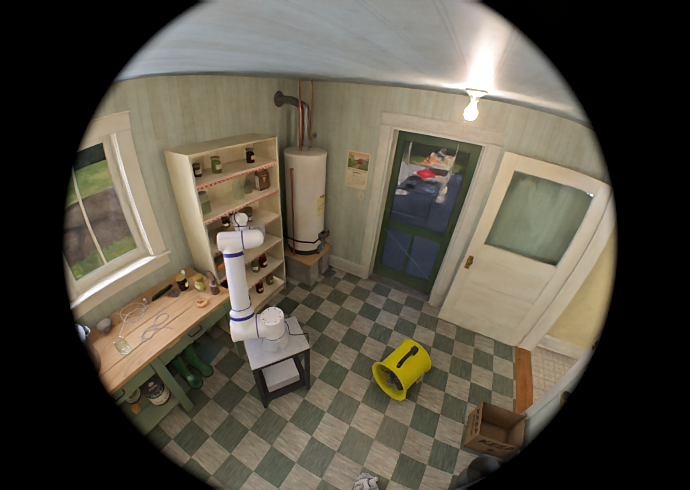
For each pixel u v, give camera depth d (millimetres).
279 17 286
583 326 2256
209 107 1824
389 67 769
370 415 1961
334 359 2397
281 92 2447
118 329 1463
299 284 3272
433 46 381
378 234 3193
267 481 1476
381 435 1826
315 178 2579
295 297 3068
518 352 2541
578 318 2259
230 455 1595
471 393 2145
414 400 2086
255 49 557
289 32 374
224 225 2247
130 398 1540
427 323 2864
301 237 2939
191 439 1637
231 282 1480
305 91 2632
